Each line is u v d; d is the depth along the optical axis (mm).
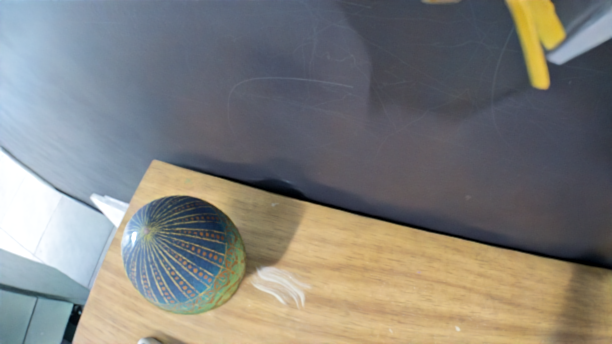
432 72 115
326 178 231
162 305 116
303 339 197
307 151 202
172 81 168
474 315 209
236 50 134
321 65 130
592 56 73
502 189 175
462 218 231
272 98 161
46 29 137
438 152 163
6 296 363
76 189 791
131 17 123
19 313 396
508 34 85
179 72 158
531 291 218
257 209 251
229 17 116
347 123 164
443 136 149
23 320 406
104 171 428
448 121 138
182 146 250
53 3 115
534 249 251
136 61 156
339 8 101
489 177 168
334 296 216
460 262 234
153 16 121
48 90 219
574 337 188
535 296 215
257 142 209
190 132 222
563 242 218
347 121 162
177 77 163
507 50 91
